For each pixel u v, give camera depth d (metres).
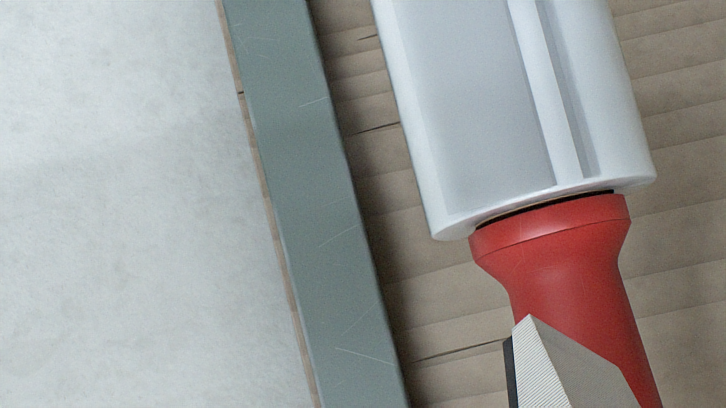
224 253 0.583
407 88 0.444
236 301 0.580
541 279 0.436
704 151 0.568
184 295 0.582
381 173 0.574
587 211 0.431
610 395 0.140
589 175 0.422
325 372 0.536
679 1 0.576
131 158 0.590
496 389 0.560
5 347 0.583
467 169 0.429
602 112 0.429
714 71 0.572
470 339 0.563
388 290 0.568
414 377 0.563
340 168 0.545
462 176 0.430
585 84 0.429
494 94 0.426
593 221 0.431
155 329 0.581
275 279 0.581
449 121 0.432
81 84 0.595
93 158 0.591
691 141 0.569
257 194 0.585
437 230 0.443
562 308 0.433
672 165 0.568
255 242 0.583
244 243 0.583
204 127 0.590
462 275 0.567
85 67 0.596
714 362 0.557
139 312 0.582
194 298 0.581
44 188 0.590
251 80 0.552
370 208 0.572
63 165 0.591
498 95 0.425
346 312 0.538
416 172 0.451
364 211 0.572
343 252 0.541
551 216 0.430
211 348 0.578
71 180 0.590
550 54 0.427
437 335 0.564
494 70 0.426
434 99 0.435
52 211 0.589
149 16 0.597
